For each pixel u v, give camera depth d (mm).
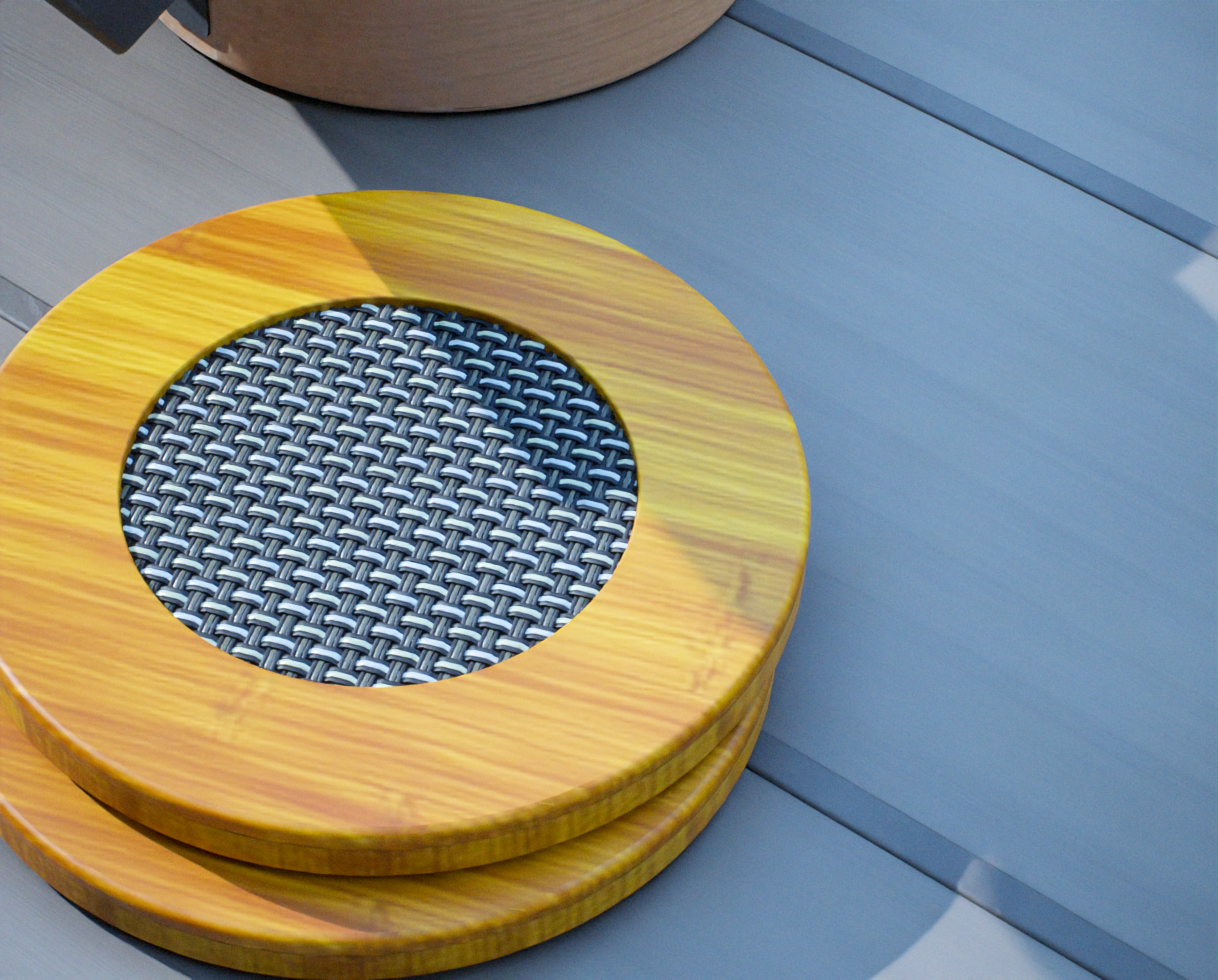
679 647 328
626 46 415
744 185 407
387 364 357
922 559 363
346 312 363
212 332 358
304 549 337
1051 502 370
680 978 322
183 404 352
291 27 406
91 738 317
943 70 426
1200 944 327
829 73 424
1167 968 324
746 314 391
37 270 392
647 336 360
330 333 361
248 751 317
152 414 351
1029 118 419
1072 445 377
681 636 329
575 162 409
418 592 334
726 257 398
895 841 334
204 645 326
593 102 418
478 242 370
